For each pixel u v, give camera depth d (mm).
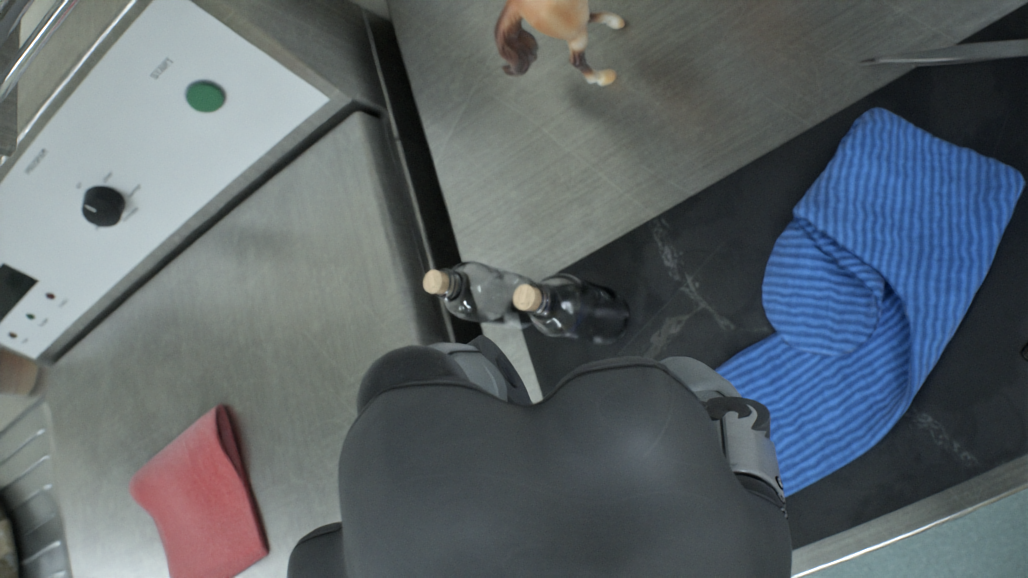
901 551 1235
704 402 234
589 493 151
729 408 226
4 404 1160
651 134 602
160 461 774
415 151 762
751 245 541
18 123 715
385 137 741
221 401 771
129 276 881
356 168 714
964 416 444
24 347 967
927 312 449
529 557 138
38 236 816
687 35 597
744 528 151
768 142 548
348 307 691
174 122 722
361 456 160
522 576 135
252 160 768
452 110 716
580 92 643
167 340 840
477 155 692
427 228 719
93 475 894
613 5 639
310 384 703
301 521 684
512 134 675
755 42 565
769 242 534
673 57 601
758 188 544
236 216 803
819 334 495
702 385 243
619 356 583
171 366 829
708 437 162
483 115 696
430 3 756
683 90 592
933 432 453
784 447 498
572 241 625
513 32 565
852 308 485
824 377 493
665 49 606
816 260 501
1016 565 1123
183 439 767
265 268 763
